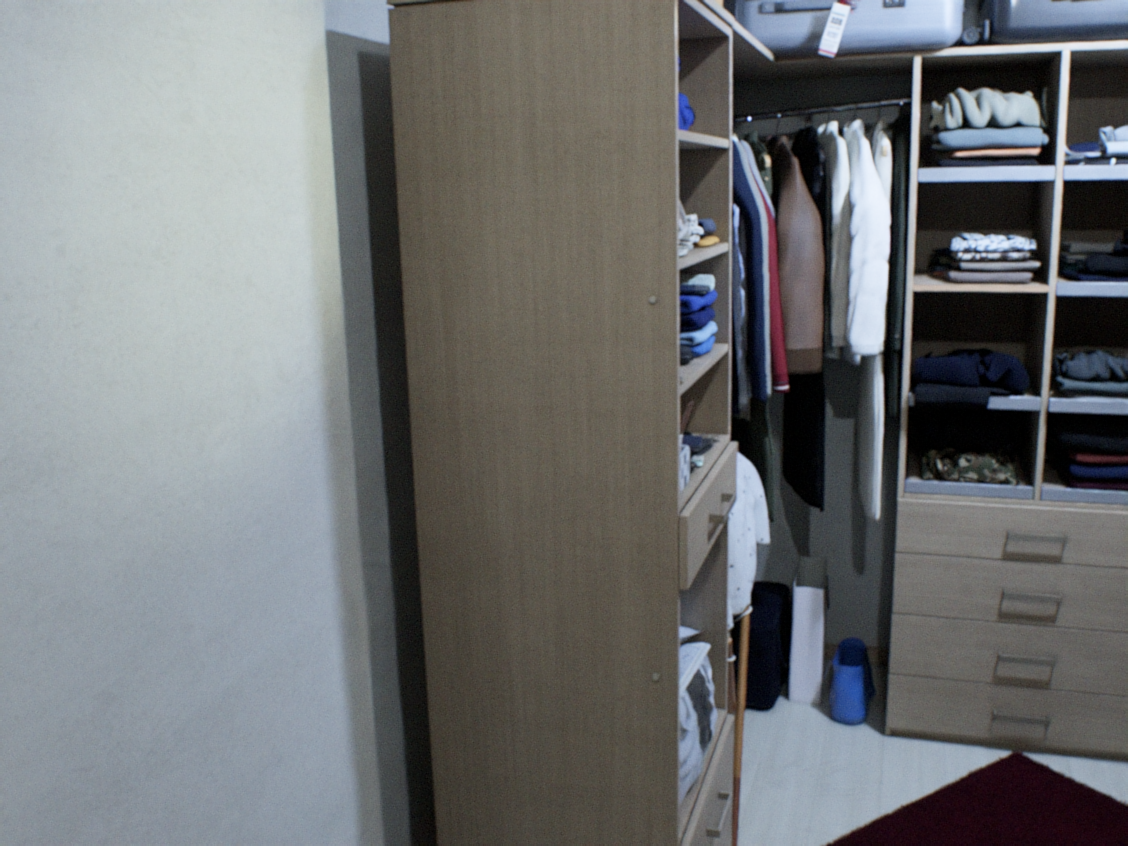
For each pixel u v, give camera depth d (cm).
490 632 223.0
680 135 193.7
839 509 397.8
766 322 292.4
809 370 321.4
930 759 337.2
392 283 244.1
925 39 296.3
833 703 368.2
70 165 126.0
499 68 195.9
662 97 187.8
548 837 230.0
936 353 373.9
